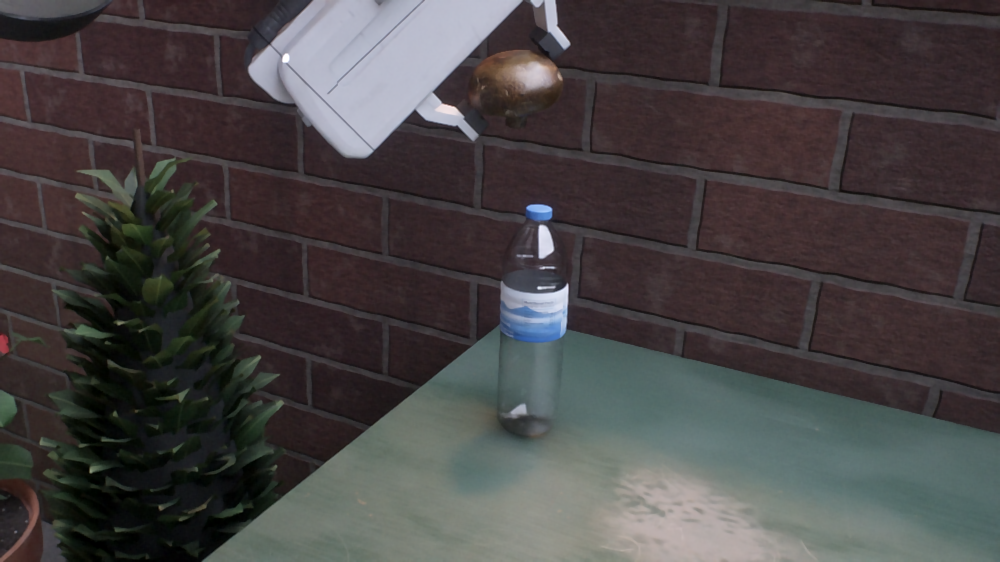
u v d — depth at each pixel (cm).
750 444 68.2
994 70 66.9
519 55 51.7
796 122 74.4
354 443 65.6
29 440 140.9
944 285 73.2
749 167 77.3
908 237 73.3
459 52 49.6
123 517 82.4
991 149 68.6
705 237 81.0
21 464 112.7
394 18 47.6
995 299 71.8
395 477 61.8
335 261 101.4
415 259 96.3
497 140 87.4
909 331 75.6
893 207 73.1
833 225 75.7
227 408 86.2
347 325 103.6
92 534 81.0
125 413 80.2
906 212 72.8
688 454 66.4
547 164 85.8
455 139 89.5
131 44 105.0
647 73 78.7
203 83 102.0
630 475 63.4
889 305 75.6
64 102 113.2
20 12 39.8
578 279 88.2
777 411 73.2
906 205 72.6
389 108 49.7
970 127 68.8
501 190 88.9
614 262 85.9
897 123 71.0
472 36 49.4
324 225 100.5
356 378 105.6
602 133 82.3
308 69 46.9
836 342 78.6
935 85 69.0
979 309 72.6
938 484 64.3
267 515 57.2
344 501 59.0
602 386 75.8
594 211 85.1
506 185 88.5
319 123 48.6
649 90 79.1
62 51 110.5
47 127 116.1
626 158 82.0
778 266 78.9
